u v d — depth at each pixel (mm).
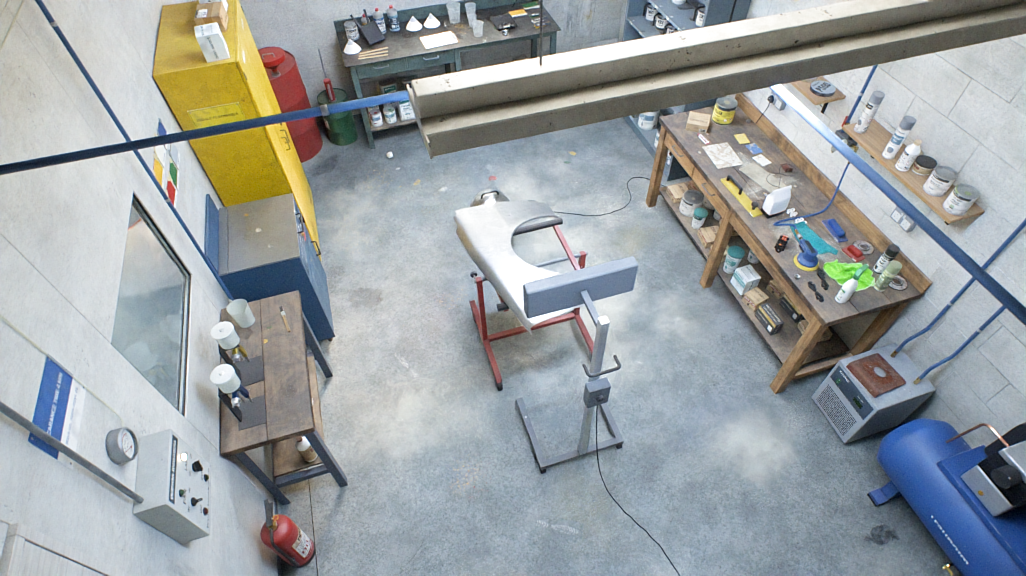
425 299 4560
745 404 3959
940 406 3539
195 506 2226
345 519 3504
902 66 3217
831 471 3659
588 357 4208
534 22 5490
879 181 1225
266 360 3204
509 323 4406
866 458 3710
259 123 1385
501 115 1191
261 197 4123
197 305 3107
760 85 1322
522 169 5542
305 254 3858
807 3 3750
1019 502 2705
